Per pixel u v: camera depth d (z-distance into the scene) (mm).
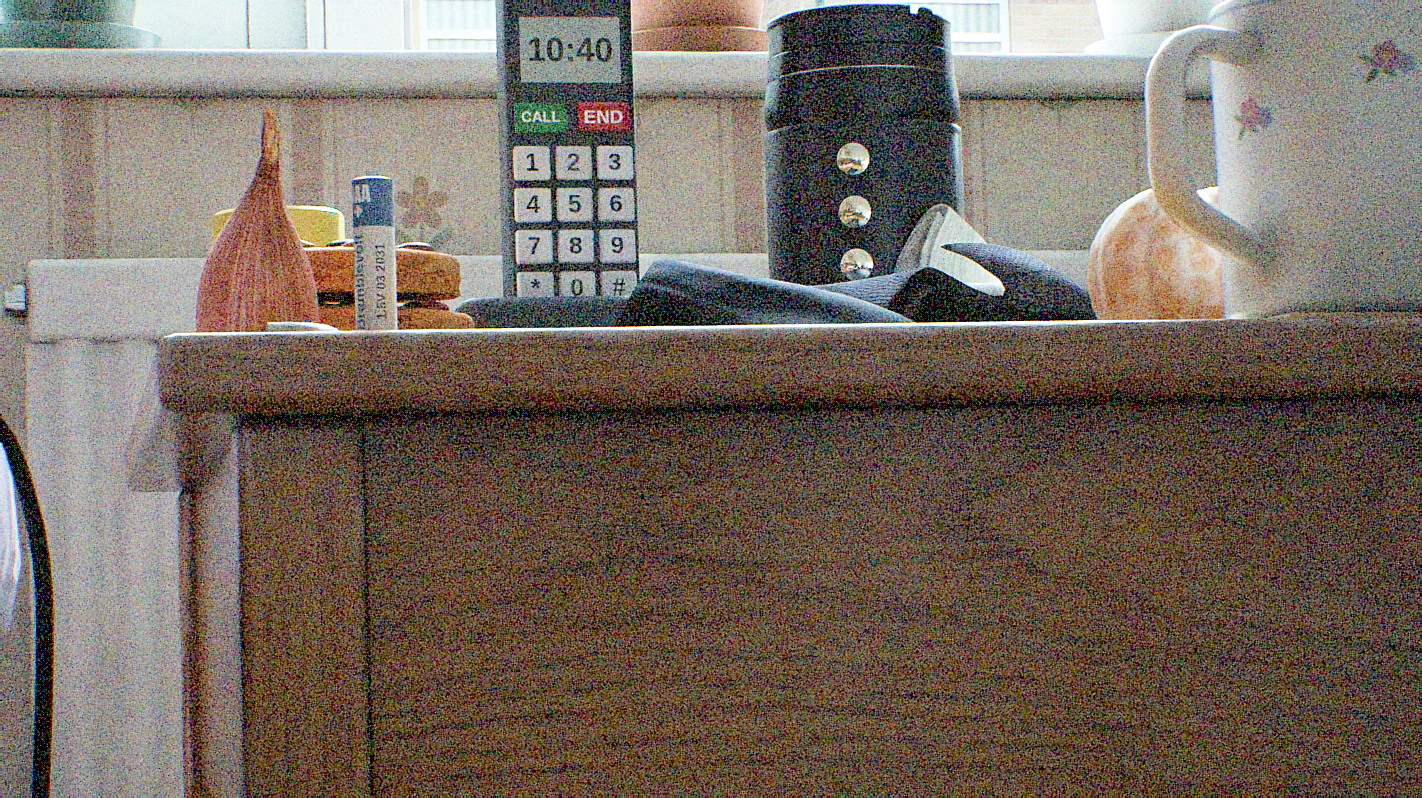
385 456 774
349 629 764
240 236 948
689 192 1831
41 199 1753
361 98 1797
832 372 773
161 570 1700
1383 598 827
